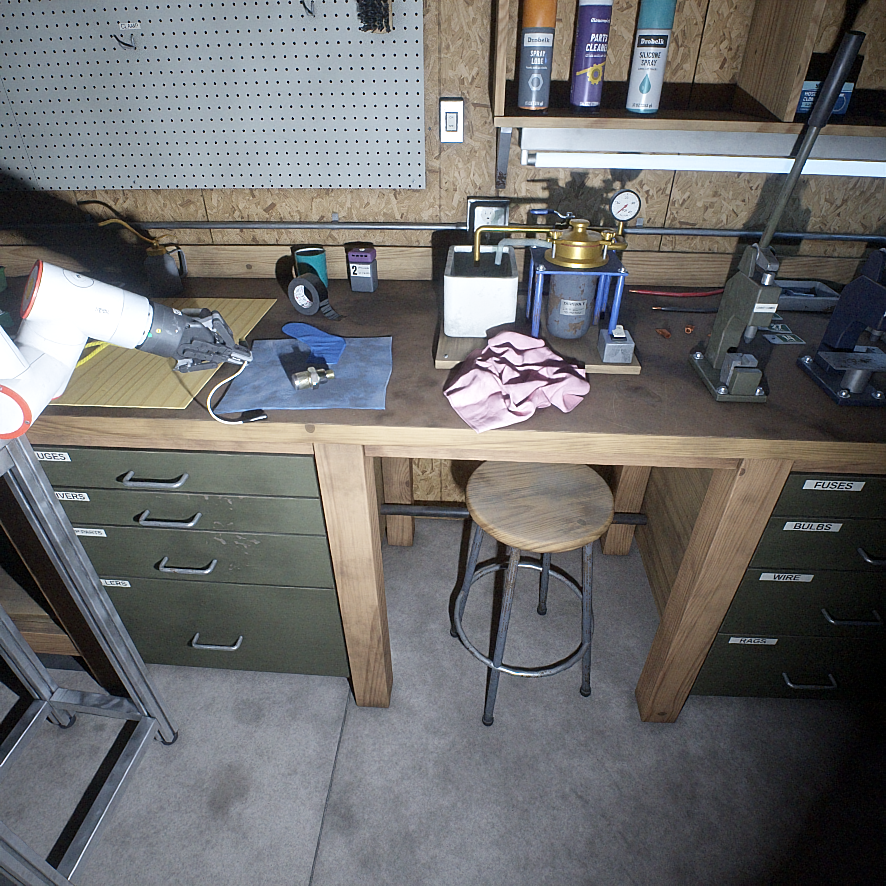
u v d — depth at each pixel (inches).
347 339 47.67
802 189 53.53
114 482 42.41
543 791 50.96
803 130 41.23
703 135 44.17
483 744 54.62
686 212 55.55
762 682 51.81
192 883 44.84
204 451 40.45
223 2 47.01
